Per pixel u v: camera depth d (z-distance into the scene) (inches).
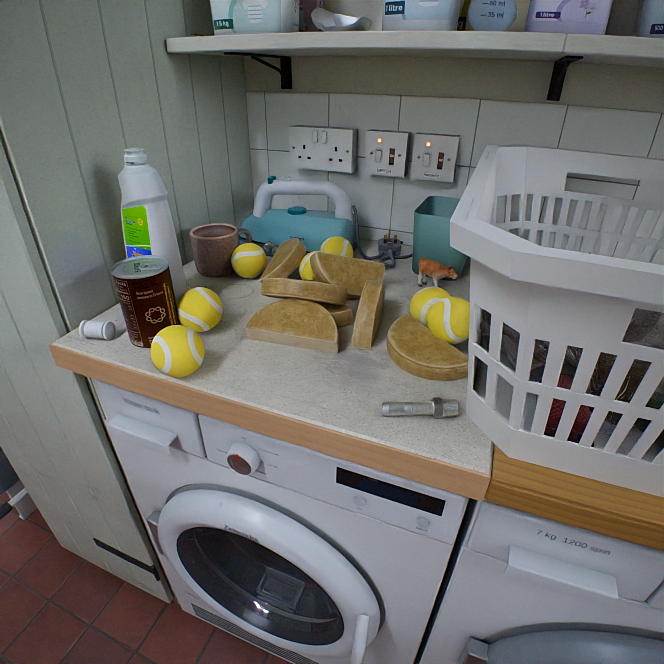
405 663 30.12
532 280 11.56
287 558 24.37
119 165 26.09
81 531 41.56
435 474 17.46
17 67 19.07
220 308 24.47
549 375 14.05
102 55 23.13
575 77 27.86
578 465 16.10
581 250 29.98
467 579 22.15
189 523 26.95
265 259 31.07
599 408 14.08
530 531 18.45
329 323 23.46
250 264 30.20
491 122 30.96
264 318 24.03
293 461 22.22
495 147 27.88
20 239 21.48
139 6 24.57
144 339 23.16
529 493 16.13
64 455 33.26
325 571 24.11
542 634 21.52
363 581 25.28
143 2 24.76
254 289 30.20
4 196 20.24
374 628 26.44
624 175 27.30
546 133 29.98
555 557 18.70
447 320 22.08
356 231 34.69
